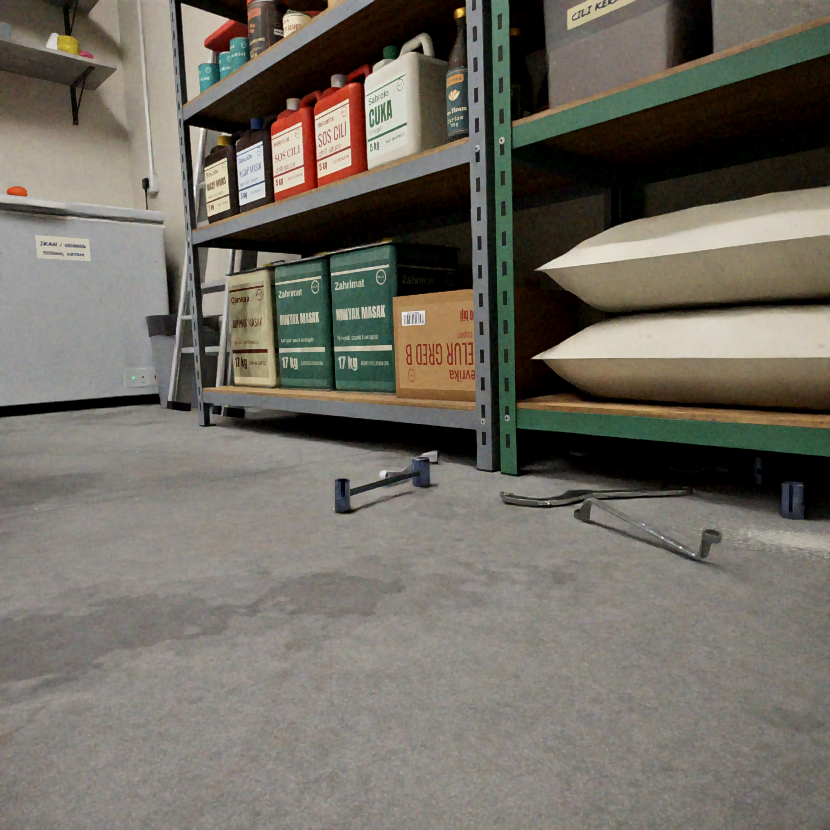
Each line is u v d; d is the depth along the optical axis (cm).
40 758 39.6
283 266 179.4
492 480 112.5
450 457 135.9
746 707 42.4
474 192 115.3
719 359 90.8
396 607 60.2
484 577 67.0
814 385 83.9
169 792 36.2
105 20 329.1
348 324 159.7
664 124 109.6
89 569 73.7
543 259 160.8
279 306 182.1
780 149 119.0
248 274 193.1
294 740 40.5
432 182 144.3
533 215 161.7
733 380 91.0
